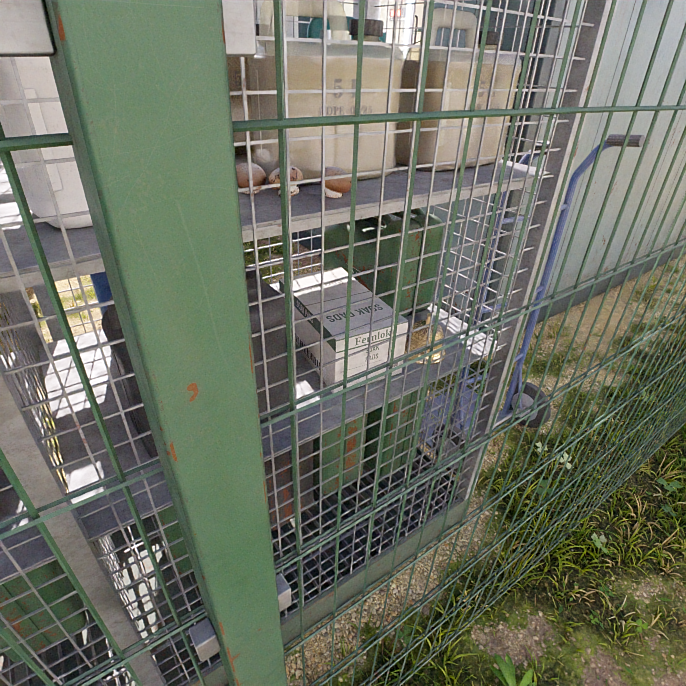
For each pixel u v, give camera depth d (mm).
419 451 1577
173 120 173
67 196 484
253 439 287
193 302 216
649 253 631
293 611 1103
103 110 158
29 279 448
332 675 692
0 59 407
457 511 1410
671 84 2209
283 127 226
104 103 157
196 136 181
